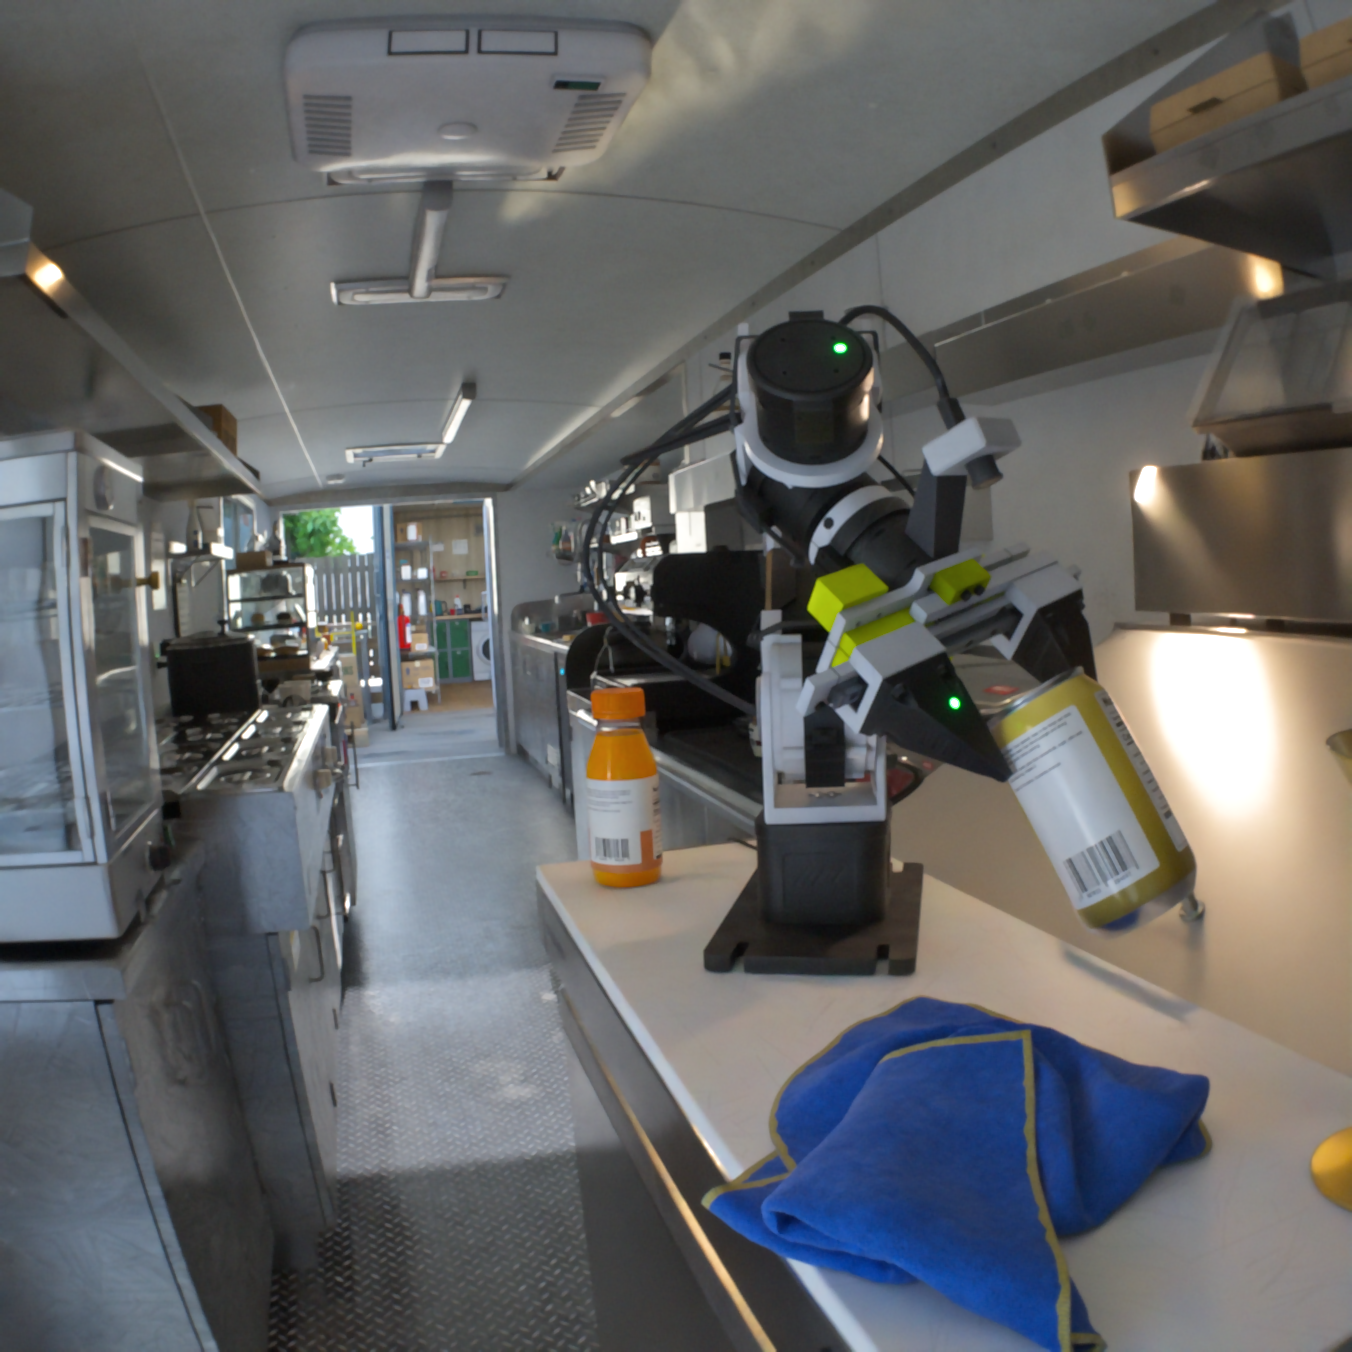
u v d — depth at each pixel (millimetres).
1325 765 616
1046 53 1248
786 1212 324
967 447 477
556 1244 1820
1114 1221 325
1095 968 575
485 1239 1832
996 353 1492
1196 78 866
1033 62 1284
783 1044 515
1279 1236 290
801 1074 471
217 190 1666
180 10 1007
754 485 571
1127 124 842
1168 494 942
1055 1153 342
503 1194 2005
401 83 1226
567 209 2074
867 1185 323
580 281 2631
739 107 1564
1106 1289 286
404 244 2212
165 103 1259
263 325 2697
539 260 2434
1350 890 503
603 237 2272
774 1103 446
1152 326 1148
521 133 1443
